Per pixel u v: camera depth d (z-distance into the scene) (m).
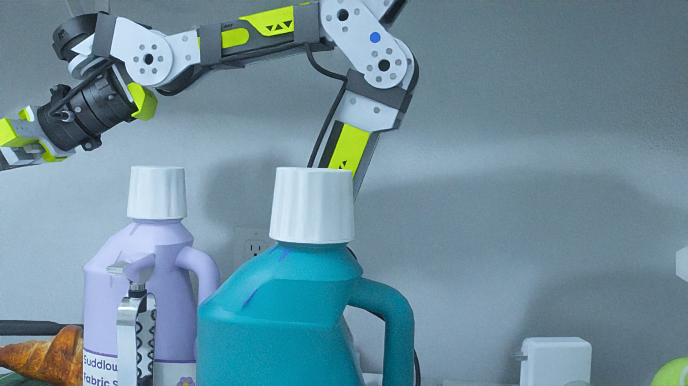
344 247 0.469
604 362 0.906
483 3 0.889
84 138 0.681
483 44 0.893
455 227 0.916
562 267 0.903
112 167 0.968
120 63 0.698
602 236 0.894
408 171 0.918
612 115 0.881
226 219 0.954
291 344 0.436
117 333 0.565
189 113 0.948
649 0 0.864
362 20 0.596
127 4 0.947
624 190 0.886
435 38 0.900
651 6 0.865
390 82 0.594
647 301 0.893
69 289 0.990
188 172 0.955
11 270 0.999
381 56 0.595
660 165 0.878
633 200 0.886
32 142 0.663
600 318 0.902
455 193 0.913
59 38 0.673
